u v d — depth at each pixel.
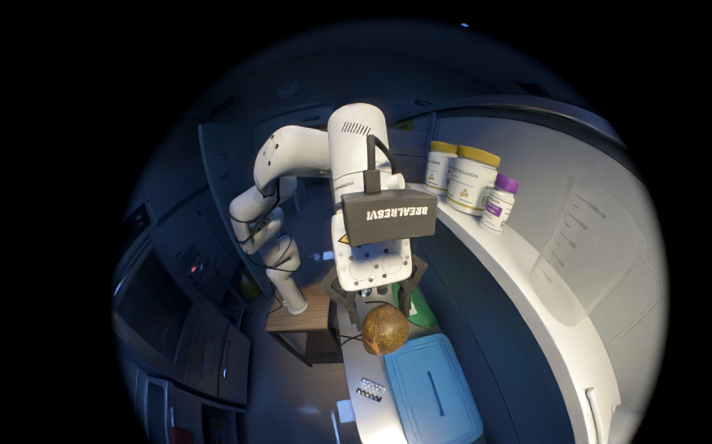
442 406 0.329
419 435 0.304
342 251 0.181
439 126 0.330
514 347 0.305
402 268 0.213
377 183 0.098
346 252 0.182
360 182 0.142
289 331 0.769
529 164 0.161
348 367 0.531
